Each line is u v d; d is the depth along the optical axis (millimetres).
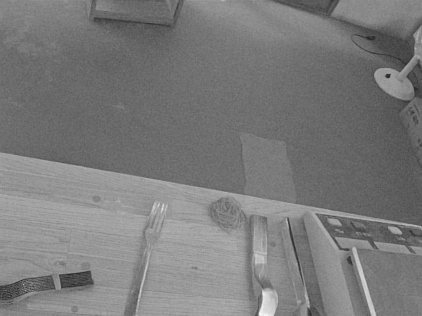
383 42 3349
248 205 812
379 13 3306
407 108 2726
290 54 2804
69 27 2251
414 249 789
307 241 807
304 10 3229
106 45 2263
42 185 695
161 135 2018
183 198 772
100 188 727
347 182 2254
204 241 733
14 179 685
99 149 1853
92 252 656
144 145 1949
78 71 2085
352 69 2952
